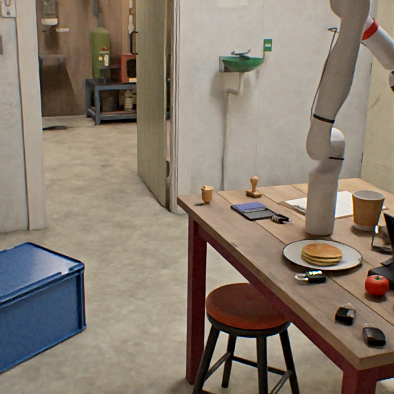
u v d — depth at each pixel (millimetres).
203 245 2406
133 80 7121
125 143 6368
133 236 4062
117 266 3632
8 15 3705
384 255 1917
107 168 5513
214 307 2174
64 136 6602
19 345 2686
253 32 4282
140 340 2891
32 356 2752
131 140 6492
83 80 7548
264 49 4219
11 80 3832
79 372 2647
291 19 4351
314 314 1567
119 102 7499
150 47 4596
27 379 2594
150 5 4505
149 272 3566
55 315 2814
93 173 5363
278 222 2154
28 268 2832
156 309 3166
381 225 2156
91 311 3135
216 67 4263
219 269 3620
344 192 2472
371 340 1432
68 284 2838
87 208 4542
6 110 3872
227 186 4556
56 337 2847
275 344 2880
